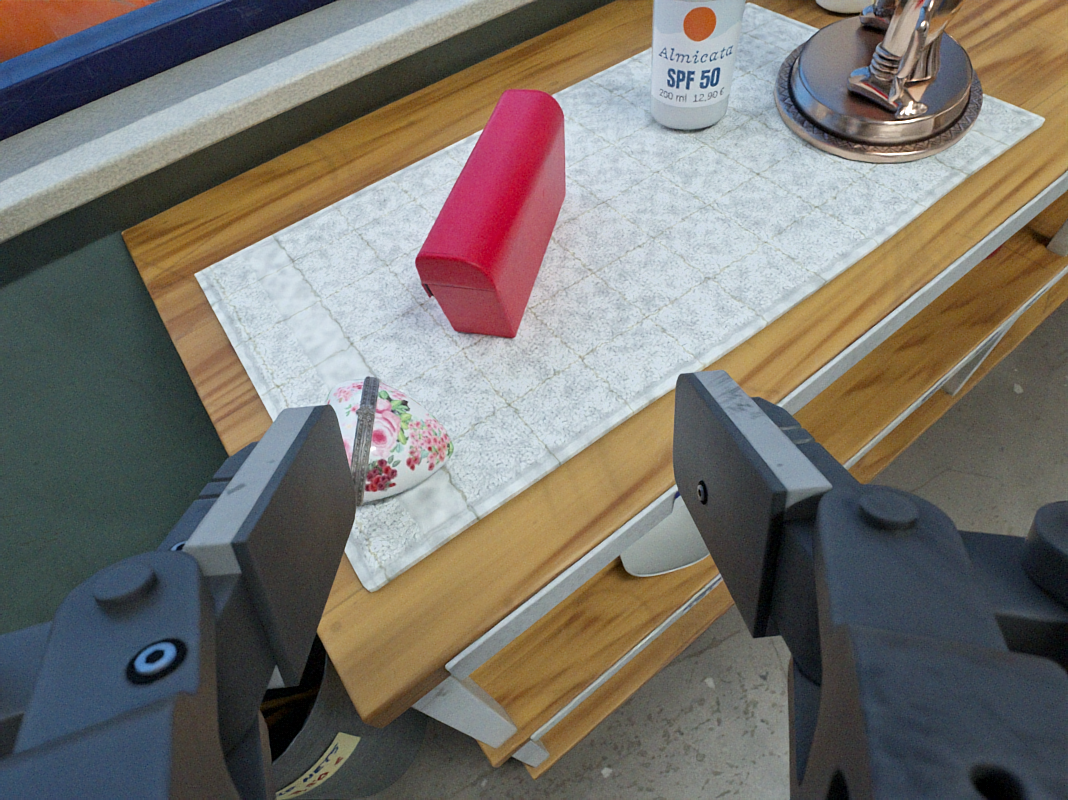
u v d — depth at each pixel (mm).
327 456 90
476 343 350
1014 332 1090
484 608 266
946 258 356
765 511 66
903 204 380
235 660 60
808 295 348
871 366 699
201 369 368
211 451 661
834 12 542
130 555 684
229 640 59
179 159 433
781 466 67
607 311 354
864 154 403
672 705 911
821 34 469
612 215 403
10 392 489
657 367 327
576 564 275
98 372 525
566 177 432
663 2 383
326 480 88
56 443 543
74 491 586
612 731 899
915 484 1070
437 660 256
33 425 519
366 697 250
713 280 359
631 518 286
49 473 557
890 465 1096
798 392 316
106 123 437
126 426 577
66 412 530
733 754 866
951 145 405
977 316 724
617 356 334
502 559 278
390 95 528
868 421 658
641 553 588
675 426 101
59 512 591
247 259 418
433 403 329
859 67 408
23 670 52
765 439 73
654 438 307
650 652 846
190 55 484
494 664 555
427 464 285
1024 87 447
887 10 449
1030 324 1096
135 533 668
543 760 777
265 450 79
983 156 400
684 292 356
